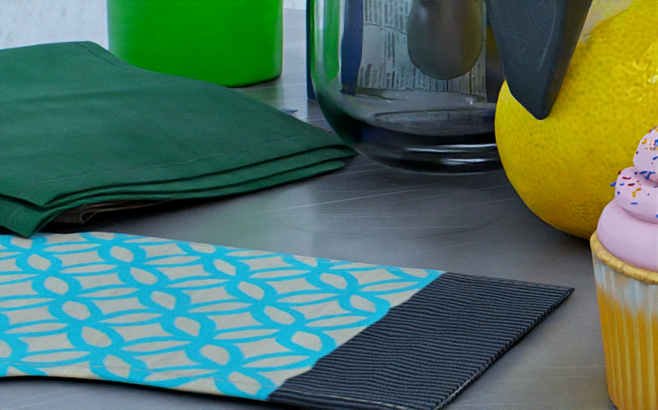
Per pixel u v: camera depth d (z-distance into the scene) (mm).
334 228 473
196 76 643
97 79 569
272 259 436
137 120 521
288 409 347
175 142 513
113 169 479
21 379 358
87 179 464
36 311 392
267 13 655
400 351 373
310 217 483
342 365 364
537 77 431
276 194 506
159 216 479
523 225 482
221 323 388
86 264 427
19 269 421
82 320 387
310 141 543
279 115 563
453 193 513
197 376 355
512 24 434
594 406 354
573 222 453
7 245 440
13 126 501
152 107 536
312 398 345
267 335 382
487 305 405
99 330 381
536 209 459
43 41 982
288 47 735
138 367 359
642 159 341
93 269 423
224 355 369
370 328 387
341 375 358
